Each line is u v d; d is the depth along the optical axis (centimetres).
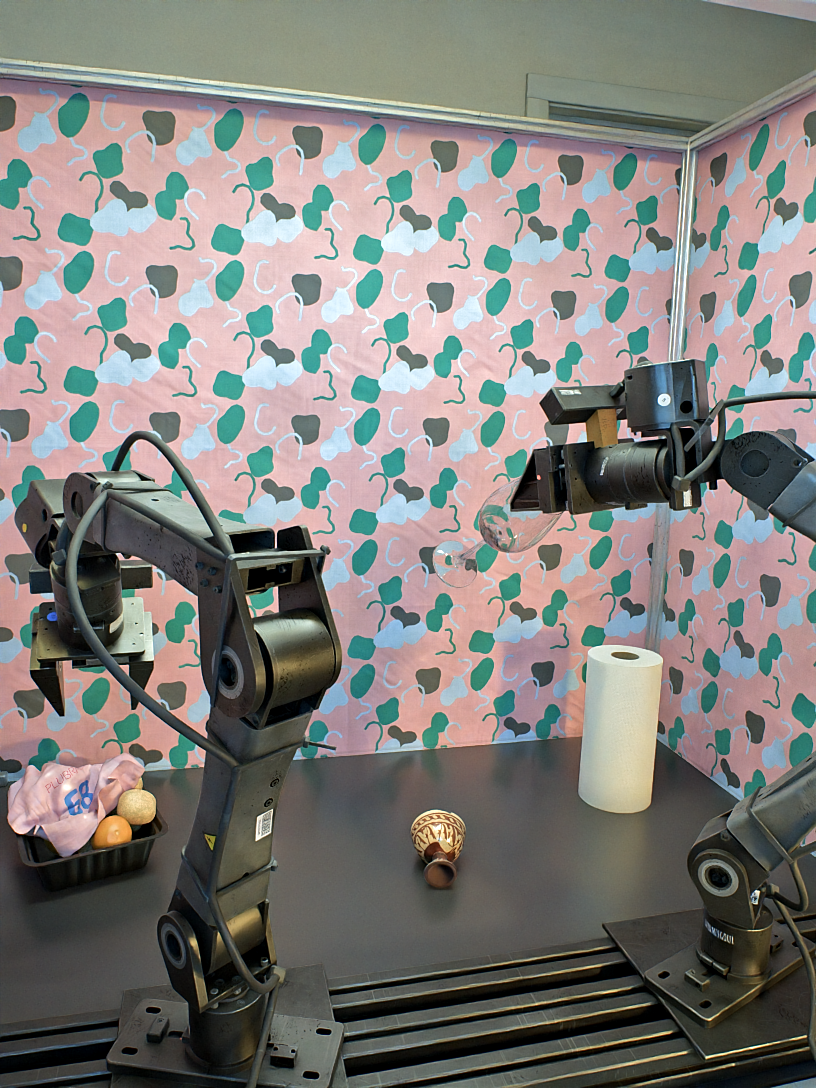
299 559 57.3
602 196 130.1
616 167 129.8
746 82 181.3
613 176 130.0
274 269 119.9
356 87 163.0
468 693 139.7
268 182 117.6
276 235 119.1
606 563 141.8
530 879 101.2
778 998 74.5
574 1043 69.5
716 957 76.4
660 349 137.2
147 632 83.4
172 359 118.6
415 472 130.5
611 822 115.8
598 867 104.2
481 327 129.0
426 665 136.9
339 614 131.6
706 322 129.8
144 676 83.0
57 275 113.0
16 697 121.5
